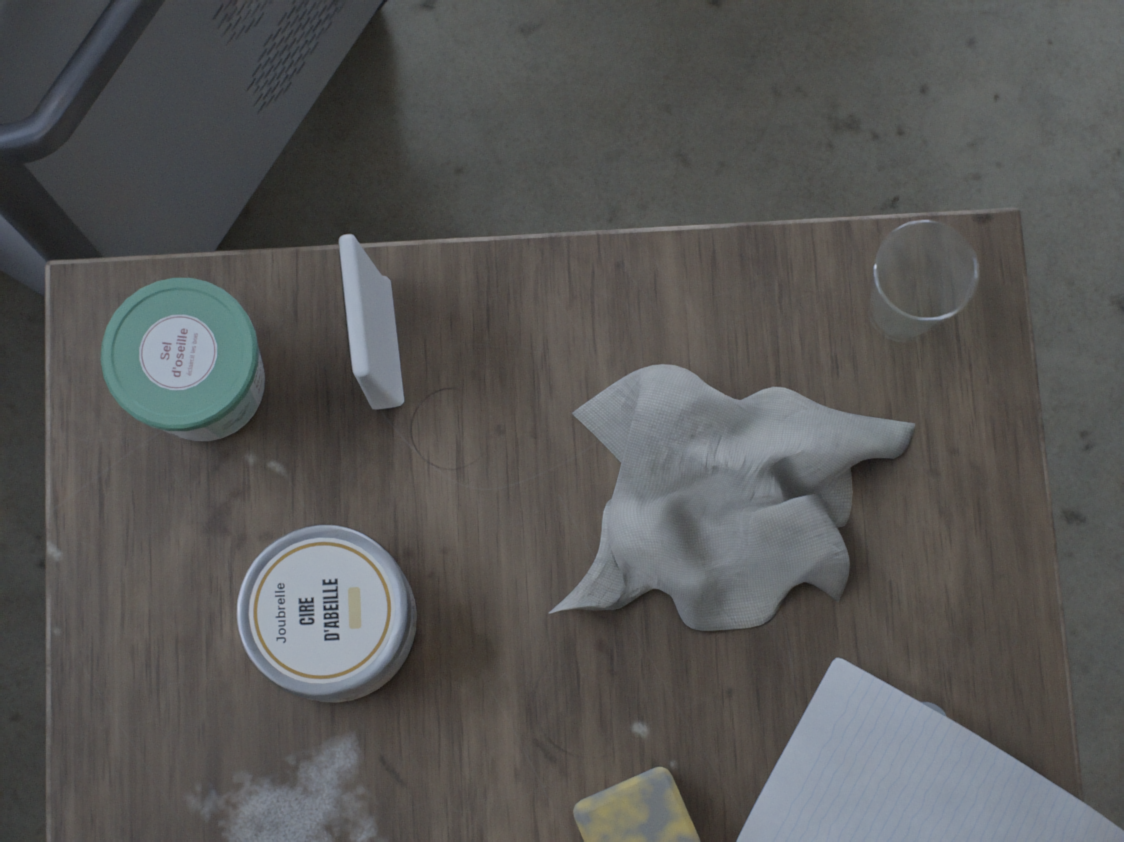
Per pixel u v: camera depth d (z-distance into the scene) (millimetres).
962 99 2070
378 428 1232
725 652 1204
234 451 1229
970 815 1164
